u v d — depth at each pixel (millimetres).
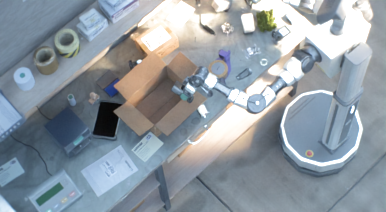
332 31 3907
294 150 4859
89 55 3881
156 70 4245
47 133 4279
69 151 4140
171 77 4344
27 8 3634
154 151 4204
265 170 5088
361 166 5069
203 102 4123
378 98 5276
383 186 5003
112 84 4377
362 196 4980
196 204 5008
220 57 4423
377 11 5575
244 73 4382
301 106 4986
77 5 3927
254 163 5112
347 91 4146
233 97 3859
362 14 4027
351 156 4891
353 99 4264
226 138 5037
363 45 3922
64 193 4068
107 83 4393
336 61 3945
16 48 3791
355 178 5036
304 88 5333
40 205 4034
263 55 4431
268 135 5194
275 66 5248
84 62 3865
